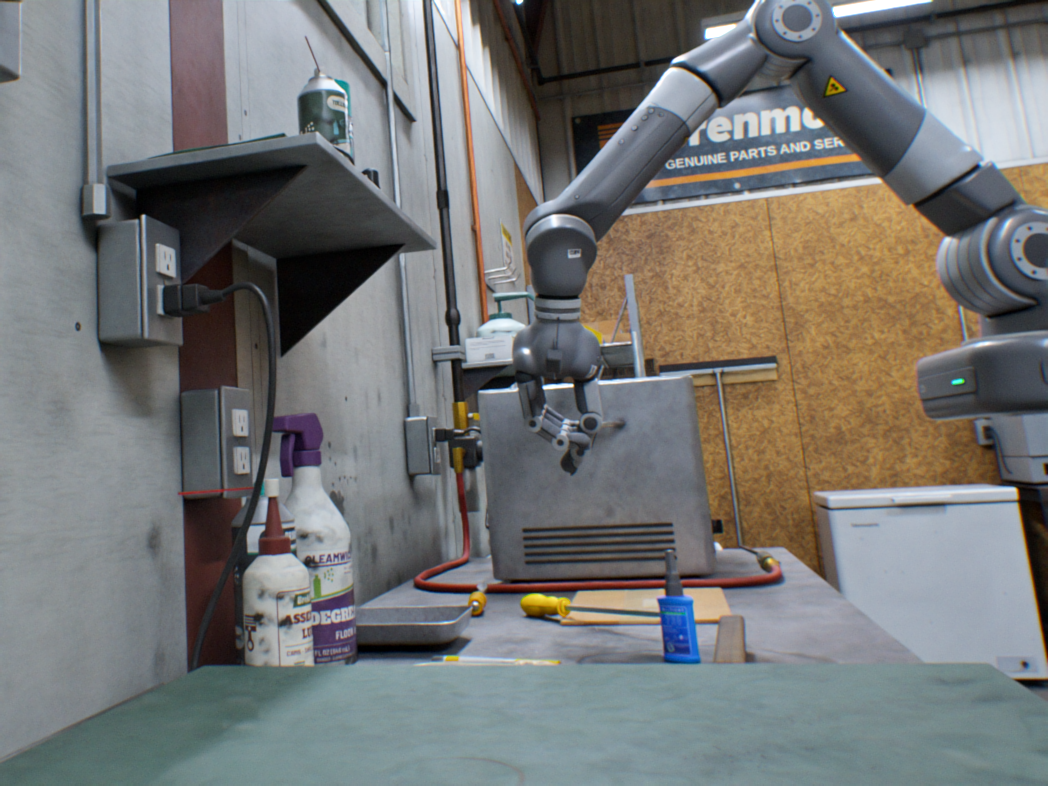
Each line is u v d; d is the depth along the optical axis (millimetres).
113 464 937
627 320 5644
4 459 783
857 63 1238
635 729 562
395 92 2245
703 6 5828
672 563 1046
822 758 491
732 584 1532
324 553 1084
